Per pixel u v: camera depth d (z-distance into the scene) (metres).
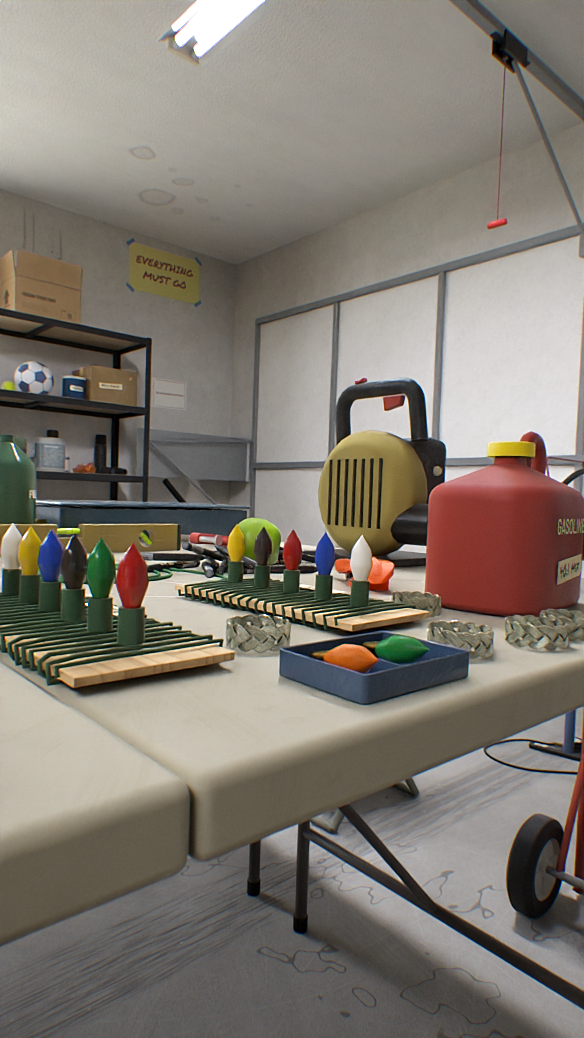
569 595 0.711
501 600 0.654
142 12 2.370
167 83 2.777
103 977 1.139
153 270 4.494
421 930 1.293
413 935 1.278
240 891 1.400
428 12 2.321
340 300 4.035
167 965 1.174
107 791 0.249
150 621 0.497
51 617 0.498
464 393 3.400
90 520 1.359
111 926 1.273
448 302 3.473
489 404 3.290
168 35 2.095
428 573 0.712
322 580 0.624
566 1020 1.080
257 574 0.693
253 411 4.699
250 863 1.386
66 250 4.091
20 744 0.292
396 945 1.247
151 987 1.120
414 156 3.297
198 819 0.267
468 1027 1.059
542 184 3.103
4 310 3.442
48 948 1.206
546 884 1.379
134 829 0.244
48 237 4.013
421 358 3.608
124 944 1.224
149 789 0.254
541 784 1.988
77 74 2.738
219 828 0.271
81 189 3.789
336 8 2.317
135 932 1.258
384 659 0.443
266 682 0.401
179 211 4.040
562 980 0.884
